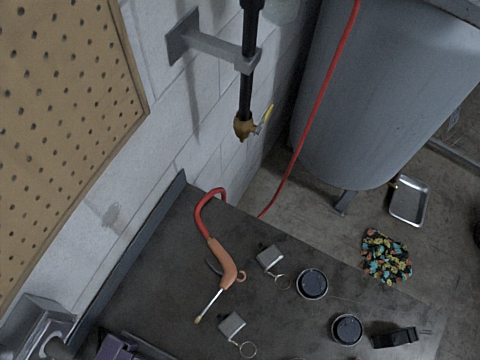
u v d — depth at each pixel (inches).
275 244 31.69
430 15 27.65
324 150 53.22
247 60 18.61
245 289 29.99
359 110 41.52
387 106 38.47
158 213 30.72
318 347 28.05
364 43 33.40
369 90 37.88
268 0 29.85
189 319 28.84
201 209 32.92
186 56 21.92
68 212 16.28
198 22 20.61
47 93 11.56
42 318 16.64
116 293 29.53
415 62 31.32
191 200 33.27
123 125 17.51
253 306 29.41
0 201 11.77
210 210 32.90
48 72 11.09
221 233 32.01
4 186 11.65
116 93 15.55
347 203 66.09
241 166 55.97
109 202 22.14
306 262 31.06
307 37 54.24
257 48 19.04
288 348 28.00
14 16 8.58
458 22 27.30
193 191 33.66
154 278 30.18
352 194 62.38
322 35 39.72
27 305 16.87
